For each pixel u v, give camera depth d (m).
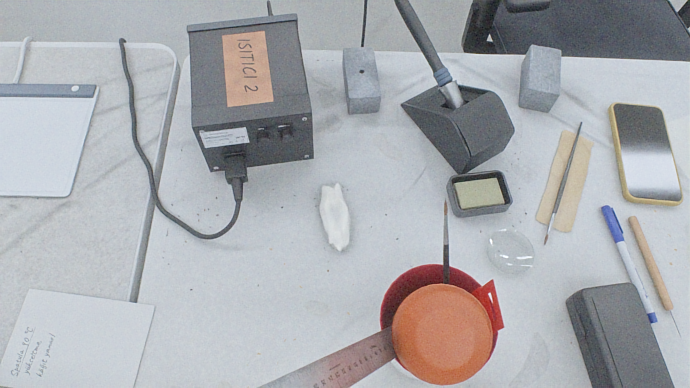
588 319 0.510
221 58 0.572
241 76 0.561
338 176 0.627
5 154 0.628
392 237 0.592
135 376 0.515
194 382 0.515
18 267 0.567
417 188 0.621
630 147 0.641
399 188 0.620
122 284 0.560
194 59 0.571
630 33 1.126
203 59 0.571
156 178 0.634
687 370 0.528
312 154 0.619
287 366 0.524
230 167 0.580
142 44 0.720
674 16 1.169
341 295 0.560
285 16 0.601
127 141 0.644
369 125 0.662
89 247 0.579
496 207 0.587
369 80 0.649
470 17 1.094
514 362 0.530
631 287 0.522
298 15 1.772
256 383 0.516
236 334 0.538
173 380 0.516
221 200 0.609
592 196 0.621
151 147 0.641
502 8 1.170
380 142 0.650
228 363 0.525
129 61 0.704
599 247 0.590
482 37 1.152
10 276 0.562
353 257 0.580
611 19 1.151
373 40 1.725
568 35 1.146
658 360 0.489
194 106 0.542
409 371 0.416
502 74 0.705
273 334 0.539
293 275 0.569
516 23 1.147
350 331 0.542
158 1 1.793
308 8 1.788
